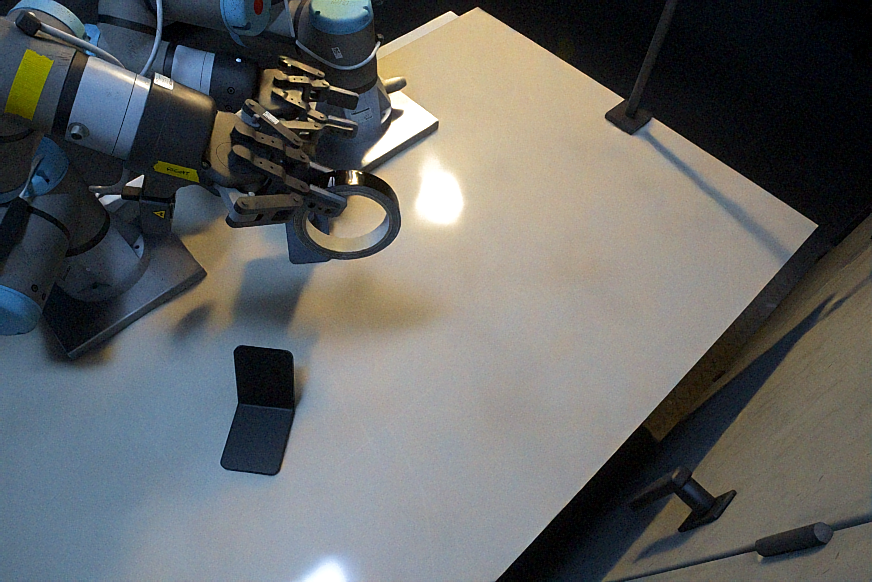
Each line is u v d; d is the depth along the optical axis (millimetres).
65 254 691
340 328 762
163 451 670
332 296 788
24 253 575
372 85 869
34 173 600
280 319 767
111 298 757
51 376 716
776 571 298
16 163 411
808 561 276
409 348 749
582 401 716
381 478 661
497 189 898
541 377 732
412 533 630
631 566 604
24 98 350
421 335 760
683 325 777
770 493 408
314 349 745
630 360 747
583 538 1206
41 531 619
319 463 668
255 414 689
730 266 831
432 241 841
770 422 587
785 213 887
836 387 477
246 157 432
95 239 700
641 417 706
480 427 695
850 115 2360
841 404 429
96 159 2122
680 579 427
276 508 640
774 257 842
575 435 693
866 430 345
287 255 822
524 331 766
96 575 598
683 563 457
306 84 670
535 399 716
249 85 616
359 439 684
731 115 2334
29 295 571
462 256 828
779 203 898
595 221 869
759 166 2184
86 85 364
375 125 906
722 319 783
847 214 2068
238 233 841
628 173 923
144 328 755
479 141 953
